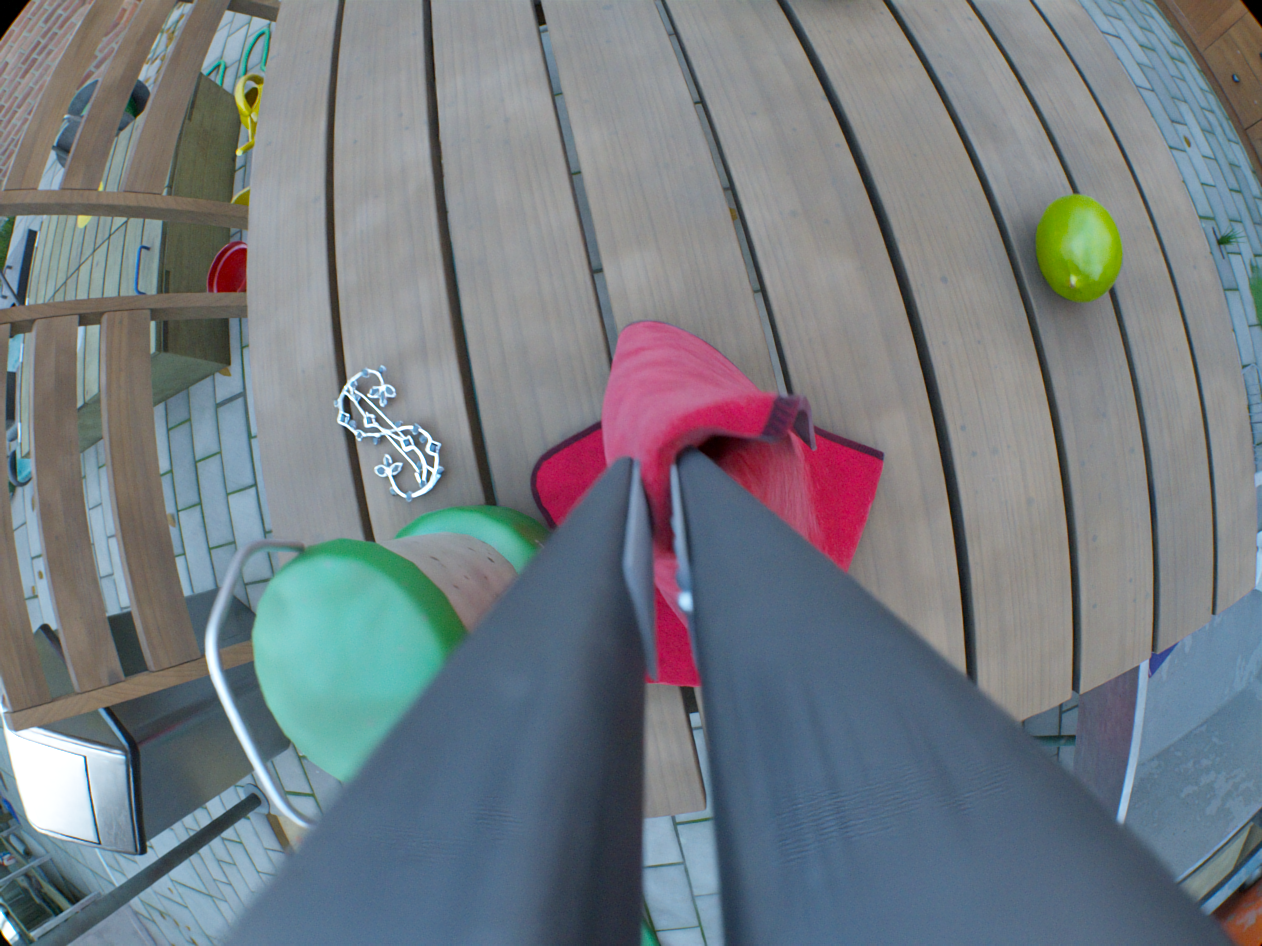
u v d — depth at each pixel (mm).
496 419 315
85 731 504
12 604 286
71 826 459
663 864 1068
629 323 306
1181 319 264
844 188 291
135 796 565
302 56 326
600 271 1042
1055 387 281
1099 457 278
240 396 1137
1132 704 424
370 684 153
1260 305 830
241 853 1205
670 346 219
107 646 379
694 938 1064
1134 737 395
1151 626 275
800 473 266
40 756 419
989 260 283
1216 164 824
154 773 629
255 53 1125
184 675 449
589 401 309
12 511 1323
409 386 320
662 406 113
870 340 293
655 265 303
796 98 291
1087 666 282
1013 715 289
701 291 301
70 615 349
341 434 326
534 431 313
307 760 1149
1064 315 278
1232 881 286
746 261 1011
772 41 290
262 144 331
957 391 288
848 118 289
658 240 303
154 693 701
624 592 64
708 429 93
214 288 1008
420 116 316
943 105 280
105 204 399
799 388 298
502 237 312
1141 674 394
